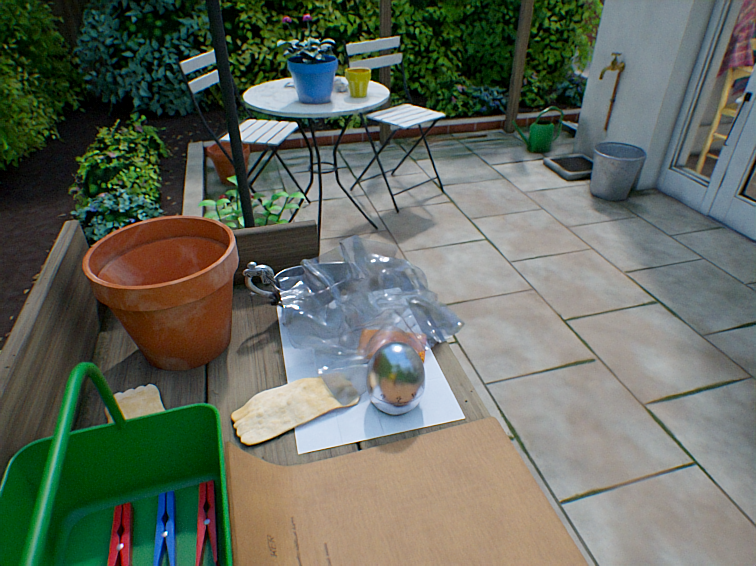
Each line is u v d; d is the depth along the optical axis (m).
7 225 2.516
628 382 1.704
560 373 1.739
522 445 1.490
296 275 0.654
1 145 2.927
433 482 0.444
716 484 1.386
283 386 0.525
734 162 2.521
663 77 2.691
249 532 0.362
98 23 3.860
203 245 0.598
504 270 2.278
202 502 0.417
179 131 3.743
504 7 4.348
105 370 0.564
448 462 0.461
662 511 1.321
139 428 0.405
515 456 0.467
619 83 3.001
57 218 2.580
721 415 1.587
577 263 2.328
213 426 0.419
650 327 1.946
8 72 3.390
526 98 4.253
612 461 1.447
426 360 0.577
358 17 4.112
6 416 0.378
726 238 2.526
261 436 0.483
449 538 0.402
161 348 0.534
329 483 0.442
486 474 0.451
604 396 1.652
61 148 3.435
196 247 0.602
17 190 2.864
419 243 2.477
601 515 1.311
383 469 0.454
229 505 0.367
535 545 0.398
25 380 0.415
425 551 0.394
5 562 0.332
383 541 0.400
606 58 3.071
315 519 0.413
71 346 0.521
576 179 3.129
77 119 3.983
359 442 0.486
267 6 4.053
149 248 0.589
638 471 1.420
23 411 0.403
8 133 2.846
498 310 2.033
